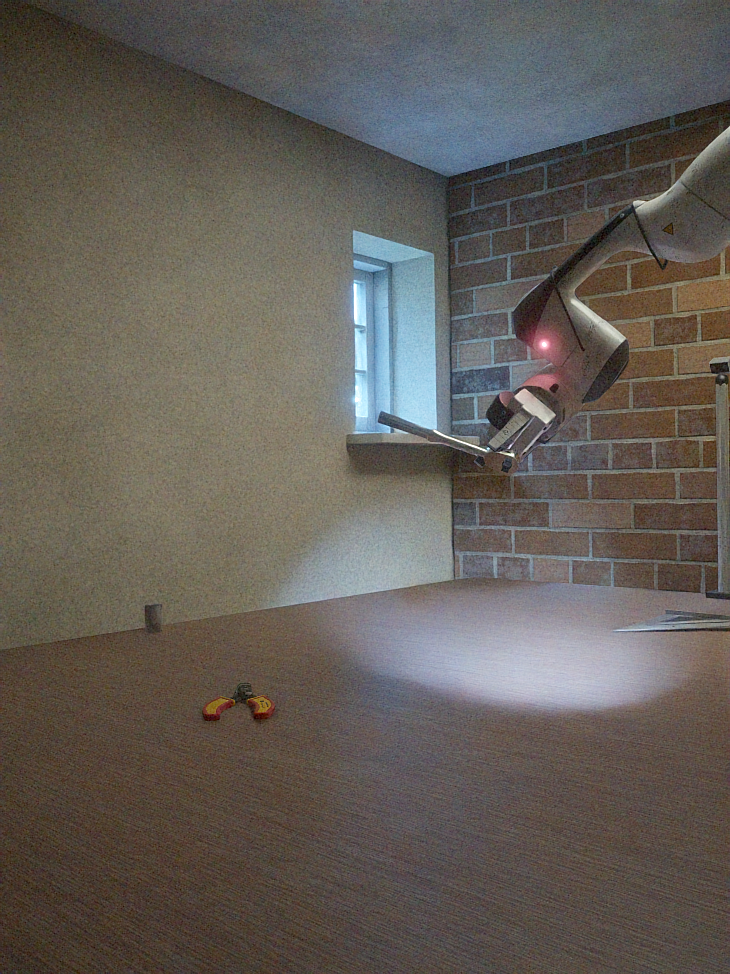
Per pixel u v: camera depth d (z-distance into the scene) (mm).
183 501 1933
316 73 1964
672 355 2234
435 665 1295
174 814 731
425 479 2579
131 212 1841
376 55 1885
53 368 1706
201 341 1974
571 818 710
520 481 2514
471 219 2607
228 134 2037
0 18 1634
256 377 2094
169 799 766
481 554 2599
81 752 903
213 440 1996
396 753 884
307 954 512
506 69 1959
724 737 921
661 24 1773
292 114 2191
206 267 1986
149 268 1873
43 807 752
